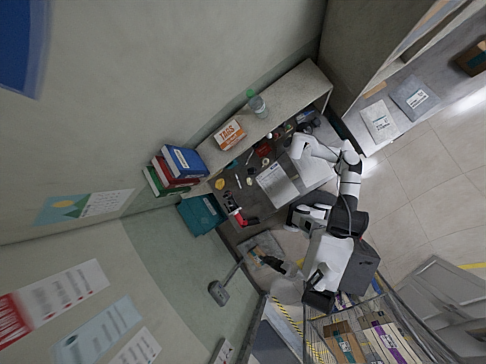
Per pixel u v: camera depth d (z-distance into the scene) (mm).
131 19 261
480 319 1068
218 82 564
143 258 1117
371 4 344
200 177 850
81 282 709
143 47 306
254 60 549
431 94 743
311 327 1068
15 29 230
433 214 1432
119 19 254
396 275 1623
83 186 567
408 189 1489
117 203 900
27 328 574
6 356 546
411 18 302
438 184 1386
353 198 593
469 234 1366
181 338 964
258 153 1164
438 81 740
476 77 708
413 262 1548
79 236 804
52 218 607
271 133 1131
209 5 304
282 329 2196
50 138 350
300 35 527
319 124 1010
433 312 1215
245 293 1893
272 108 749
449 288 1229
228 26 370
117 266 912
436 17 363
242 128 802
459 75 719
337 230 618
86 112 348
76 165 461
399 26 322
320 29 542
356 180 624
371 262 536
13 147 336
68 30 242
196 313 1205
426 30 374
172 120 609
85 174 522
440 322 1160
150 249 1215
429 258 1491
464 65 705
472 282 1171
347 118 919
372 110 849
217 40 395
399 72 782
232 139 767
